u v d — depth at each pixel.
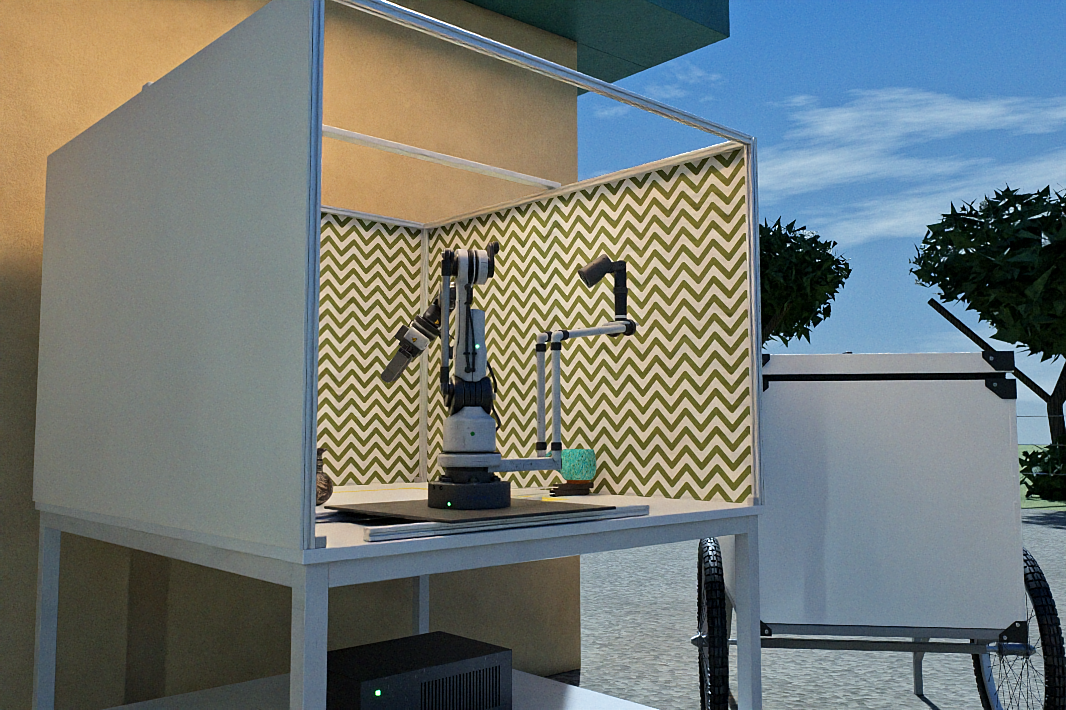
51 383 2.241
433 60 3.371
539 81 3.702
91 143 2.125
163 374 1.748
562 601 3.601
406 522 1.755
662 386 2.388
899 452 2.454
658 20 3.648
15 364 2.432
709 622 2.498
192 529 1.618
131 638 2.573
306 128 1.405
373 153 3.181
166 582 2.643
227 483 1.530
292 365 1.395
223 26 2.862
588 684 3.419
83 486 2.035
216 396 1.578
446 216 3.363
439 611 3.233
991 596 2.396
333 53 3.106
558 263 2.691
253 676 2.789
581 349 2.605
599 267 2.101
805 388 2.498
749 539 2.121
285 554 1.390
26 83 2.493
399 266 3.091
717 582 2.565
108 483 1.926
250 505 1.467
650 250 2.442
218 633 2.730
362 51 3.179
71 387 2.131
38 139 2.503
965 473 2.429
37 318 2.473
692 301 2.333
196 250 1.671
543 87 3.714
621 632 4.293
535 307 2.752
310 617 1.366
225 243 1.586
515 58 1.705
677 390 2.352
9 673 2.377
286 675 2.651
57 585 2.282
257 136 1.521
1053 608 2.413
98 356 2.012
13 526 2.404
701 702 2.902
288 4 1.469
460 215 3.006
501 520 1.628
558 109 3.760
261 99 1.518
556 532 1.699
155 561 2.628
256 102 1.531
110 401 1.944
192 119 1.717
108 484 1.925
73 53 2.575
